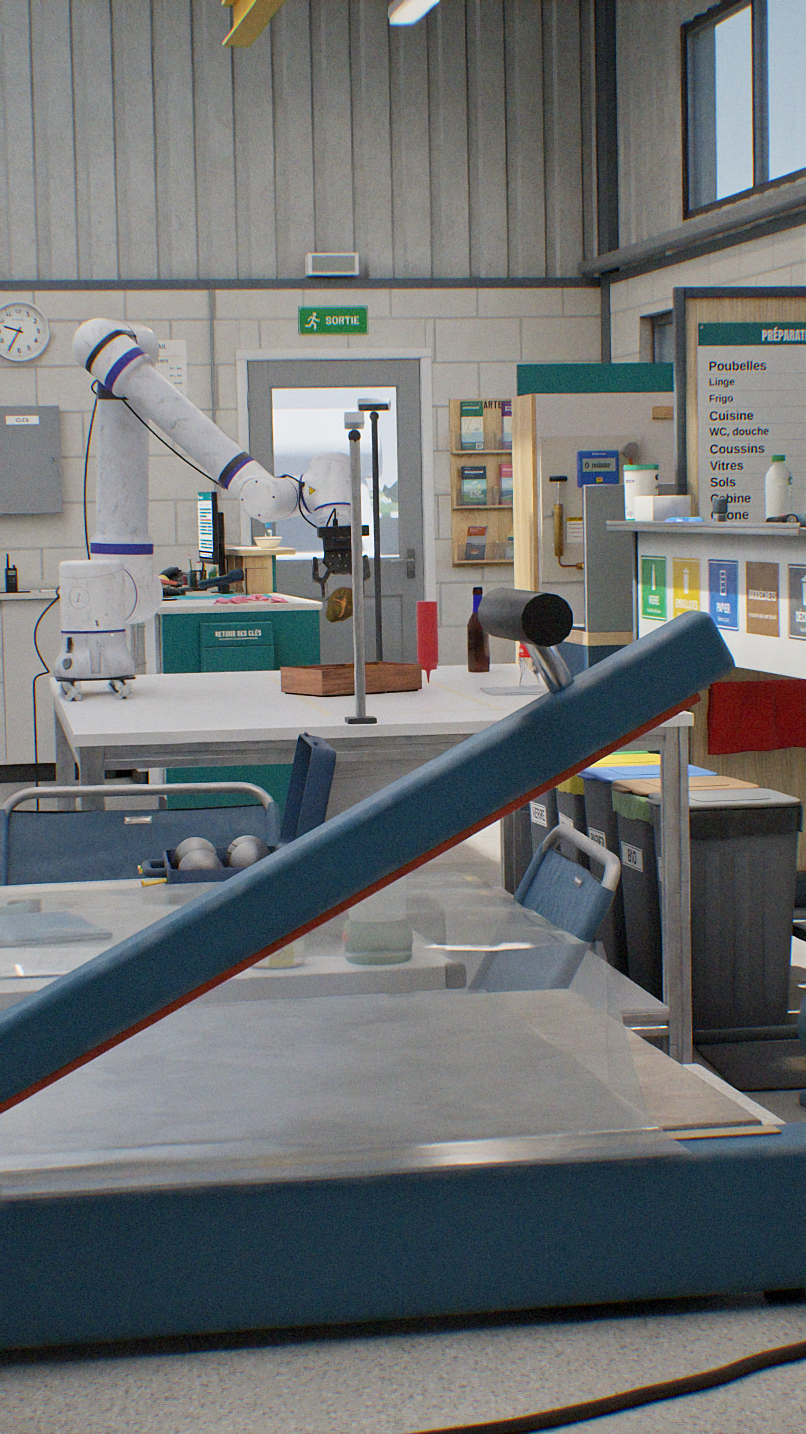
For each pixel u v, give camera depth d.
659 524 7.641
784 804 6.584
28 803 12.227
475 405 13.871
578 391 10.745
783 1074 6.158
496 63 13.833
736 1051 6.422
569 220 13.967
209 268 13.658
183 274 13.617
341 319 13.730
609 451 10.415
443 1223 1.366
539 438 10.411
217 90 13.579
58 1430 1.240
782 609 6.895
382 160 13.762
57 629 13.120
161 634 11.444
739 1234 1.396
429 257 13.845
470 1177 1.367
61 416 13.510
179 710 6.107
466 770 1.369
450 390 13.868
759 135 11.671
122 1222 1.335
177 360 13.594
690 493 8.272
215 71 13.570
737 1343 1.347
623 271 13.523
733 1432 1.219
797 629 6.785
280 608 10.964
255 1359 1.338
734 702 8.255
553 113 13.931
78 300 13.481
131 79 13.495
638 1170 1.383
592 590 8.474
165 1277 1.341
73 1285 1.333
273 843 5.008
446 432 13.882
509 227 13.933
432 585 13.914
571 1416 1.234
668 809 5.743
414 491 13.875
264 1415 1.255
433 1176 1.364
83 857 5.024
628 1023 5.778
